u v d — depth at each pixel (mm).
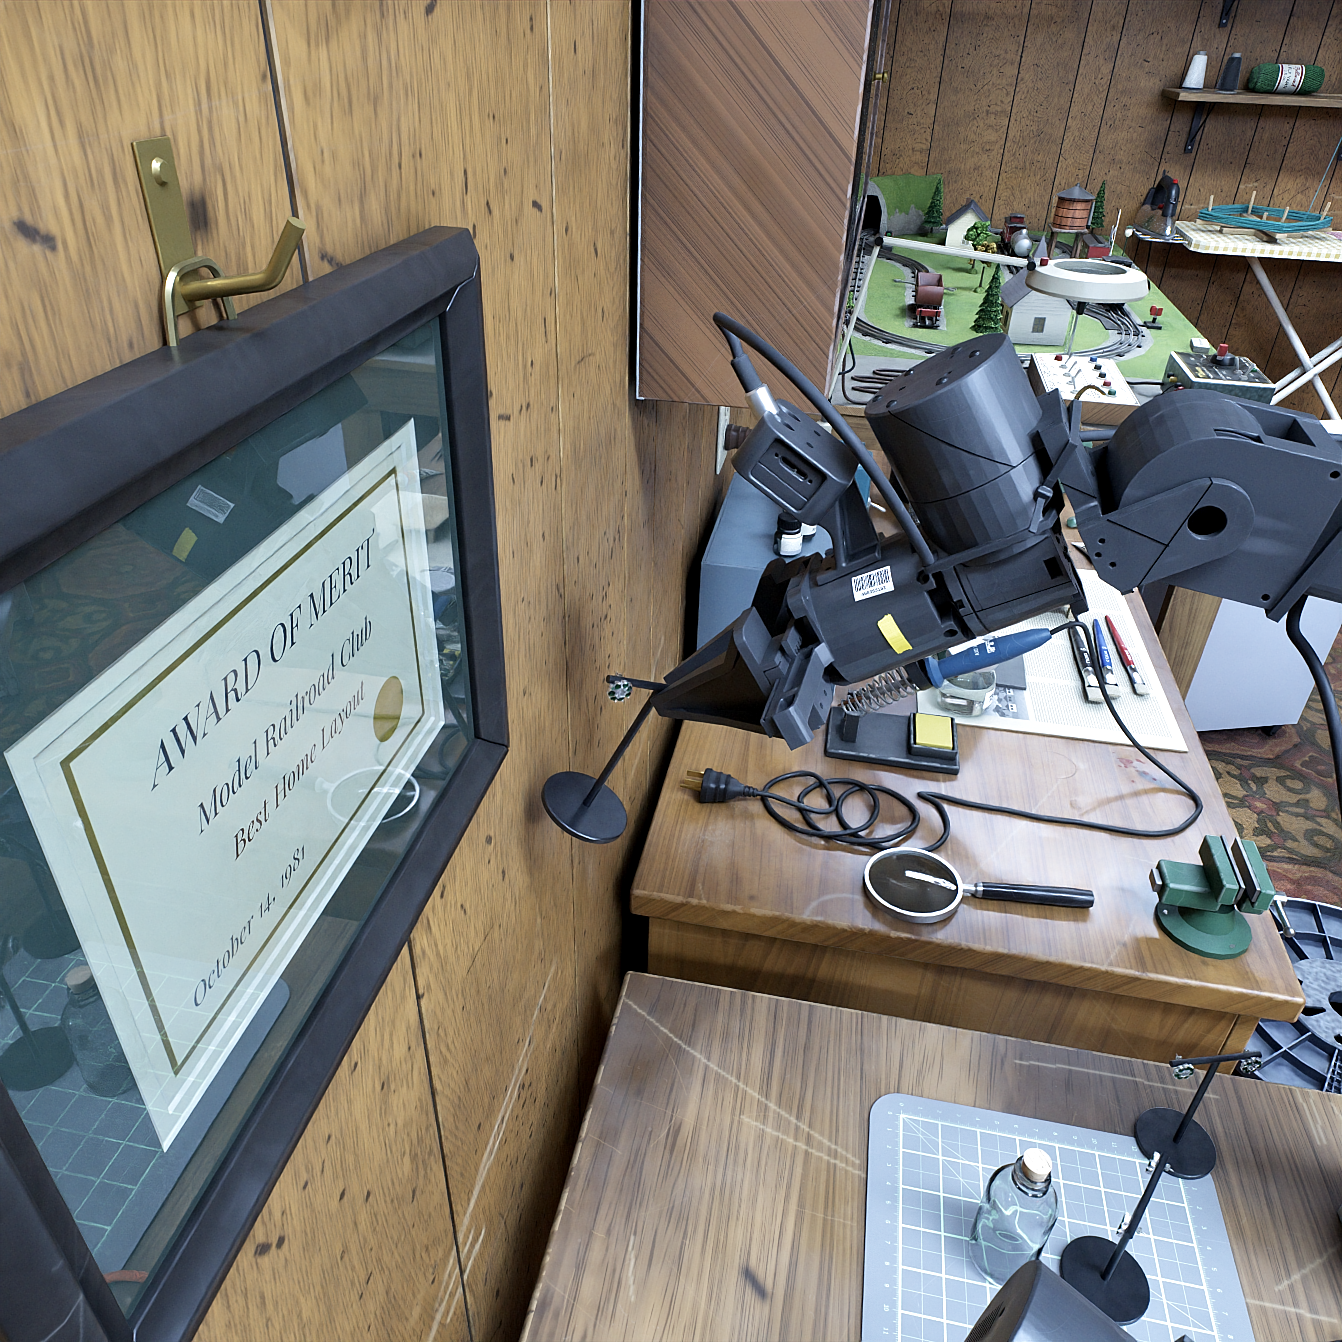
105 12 192
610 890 857
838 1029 753
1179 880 806
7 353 180
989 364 382
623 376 659
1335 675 2608
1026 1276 286
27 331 184
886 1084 715
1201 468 372
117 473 184
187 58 216
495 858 515
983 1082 719
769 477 432
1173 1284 605
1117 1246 584
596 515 634
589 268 546
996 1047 744
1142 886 873
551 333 494
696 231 612
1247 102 2891
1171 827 938
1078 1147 677
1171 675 1158
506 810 523
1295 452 361
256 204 246
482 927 508
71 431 177
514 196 420
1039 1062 734
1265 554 382
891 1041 745
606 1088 706
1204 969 798
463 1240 547
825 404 363
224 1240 263
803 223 599
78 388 193
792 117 571
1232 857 800
